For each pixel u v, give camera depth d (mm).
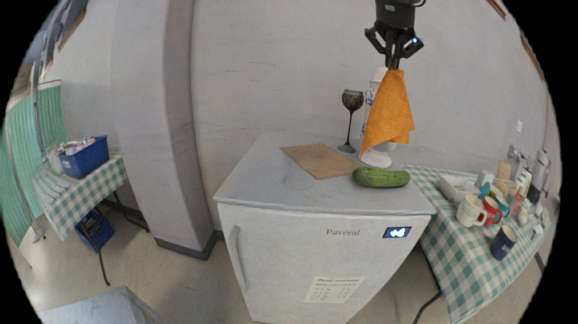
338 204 327
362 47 611
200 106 829
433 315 568
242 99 796
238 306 809
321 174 429
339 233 344
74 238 854
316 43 637
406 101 313
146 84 578
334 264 396
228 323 703
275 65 707
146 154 744
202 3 557
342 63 664
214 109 831
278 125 836
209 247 1135
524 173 340
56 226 308
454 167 780
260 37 649
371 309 752
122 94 603
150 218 976
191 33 644
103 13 455
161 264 976
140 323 148
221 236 1249
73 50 562
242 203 334
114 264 839
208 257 1104
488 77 438
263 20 606
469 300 181
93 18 444
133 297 189
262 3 560
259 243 385
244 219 356
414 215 312
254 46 672
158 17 427
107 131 965
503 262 160
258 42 661
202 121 866
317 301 509
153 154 738
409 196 346
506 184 421
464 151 718
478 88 512
